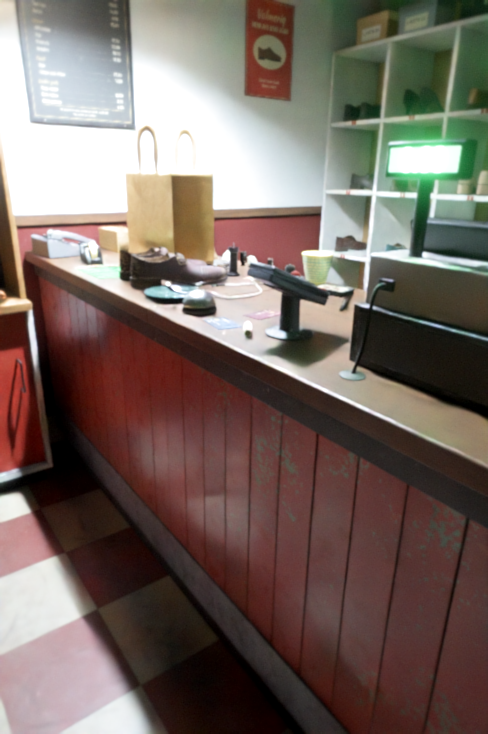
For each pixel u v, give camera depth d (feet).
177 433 4.406
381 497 2.581
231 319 3.798
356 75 9.204
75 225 7.244
